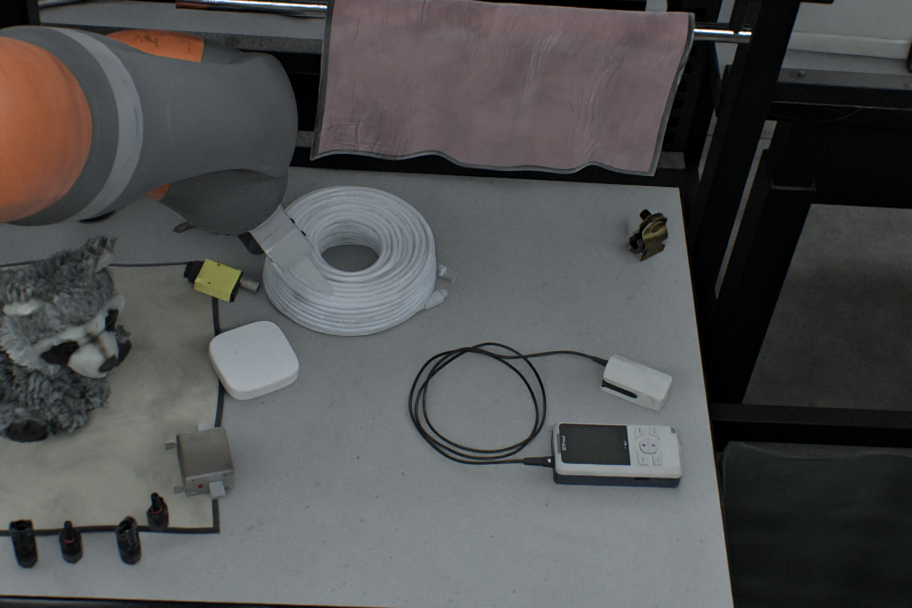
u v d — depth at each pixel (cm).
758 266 222.9
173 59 121.8
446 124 142.3
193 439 153.4
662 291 175.1
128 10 196.4
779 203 214.0
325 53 135.2
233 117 124.2
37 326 142.7
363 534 152.1
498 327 169.8
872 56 202.6
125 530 144.7
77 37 114.3
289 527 151.9
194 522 150.9
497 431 161.2
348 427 159.8
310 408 160.9
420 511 154.3
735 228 290.6
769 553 226.7
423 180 182.6
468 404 163.0
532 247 177.5
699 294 214.3
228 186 132.4
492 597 149.1
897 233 293.5
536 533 153.9
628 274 176.3
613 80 138.5
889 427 238.3
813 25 199.0
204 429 154.3
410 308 166.5
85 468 153.8
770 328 276.1
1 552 147.4
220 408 159.5
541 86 139.1
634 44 135.1
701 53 174.3
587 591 150.4
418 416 161.5
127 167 115.1
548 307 172.2
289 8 132.8
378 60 136.2
